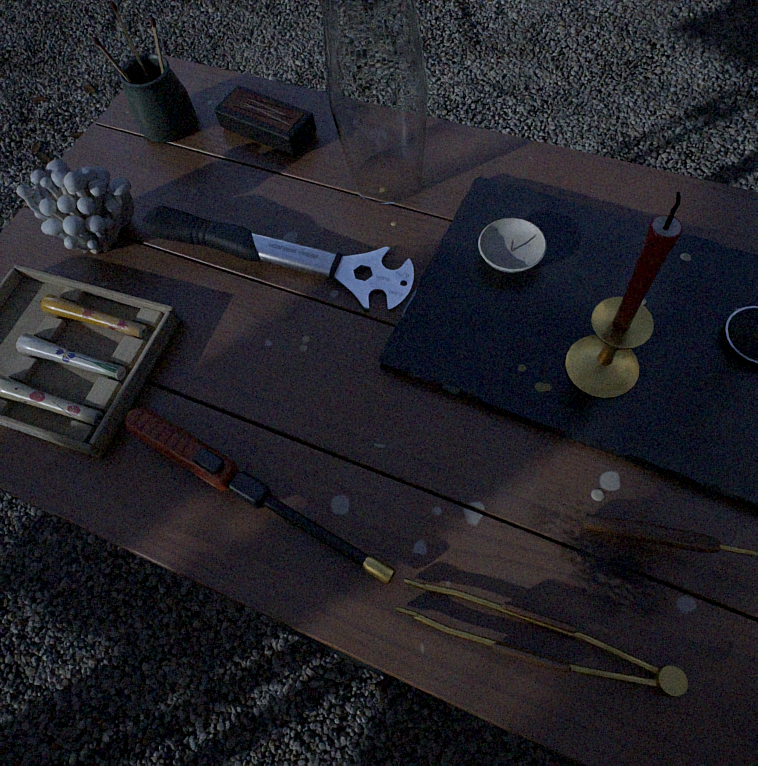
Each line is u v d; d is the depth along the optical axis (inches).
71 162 25.71
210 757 42.91
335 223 23.09
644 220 22.04
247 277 22.33
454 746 41.61
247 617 46.27
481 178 22.98
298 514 17.43
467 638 15.87
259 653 45.26
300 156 24.85
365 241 22.58
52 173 21.17
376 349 20.44
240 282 22.16
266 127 24.28
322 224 23.11
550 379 18.98
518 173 23.53
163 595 47.76
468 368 19.37
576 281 20.55
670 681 14.80
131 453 19.39
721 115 66.19
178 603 47.79
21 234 24.05
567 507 17.57
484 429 18.85
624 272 20.57
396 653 16.17
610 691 15.39
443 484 18.16
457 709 42.61
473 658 15.97
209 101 26.81
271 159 24.89
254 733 43.38
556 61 73.23
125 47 79.81
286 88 26.82
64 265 23.16
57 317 21.77
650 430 17.98
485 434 18.78
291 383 20.10
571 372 18.87
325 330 20.94
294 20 79.70
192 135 25.90
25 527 51.09
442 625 16.06
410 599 16.76
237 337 21.08
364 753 41.80
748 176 62.18
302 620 16.72
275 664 44.69
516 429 18.77
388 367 19.72
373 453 18.77
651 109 67.56
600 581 16.59
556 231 21.57
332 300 21.49
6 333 21.62
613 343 16.56
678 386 18.54
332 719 43.19
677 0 76.11
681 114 66.84
